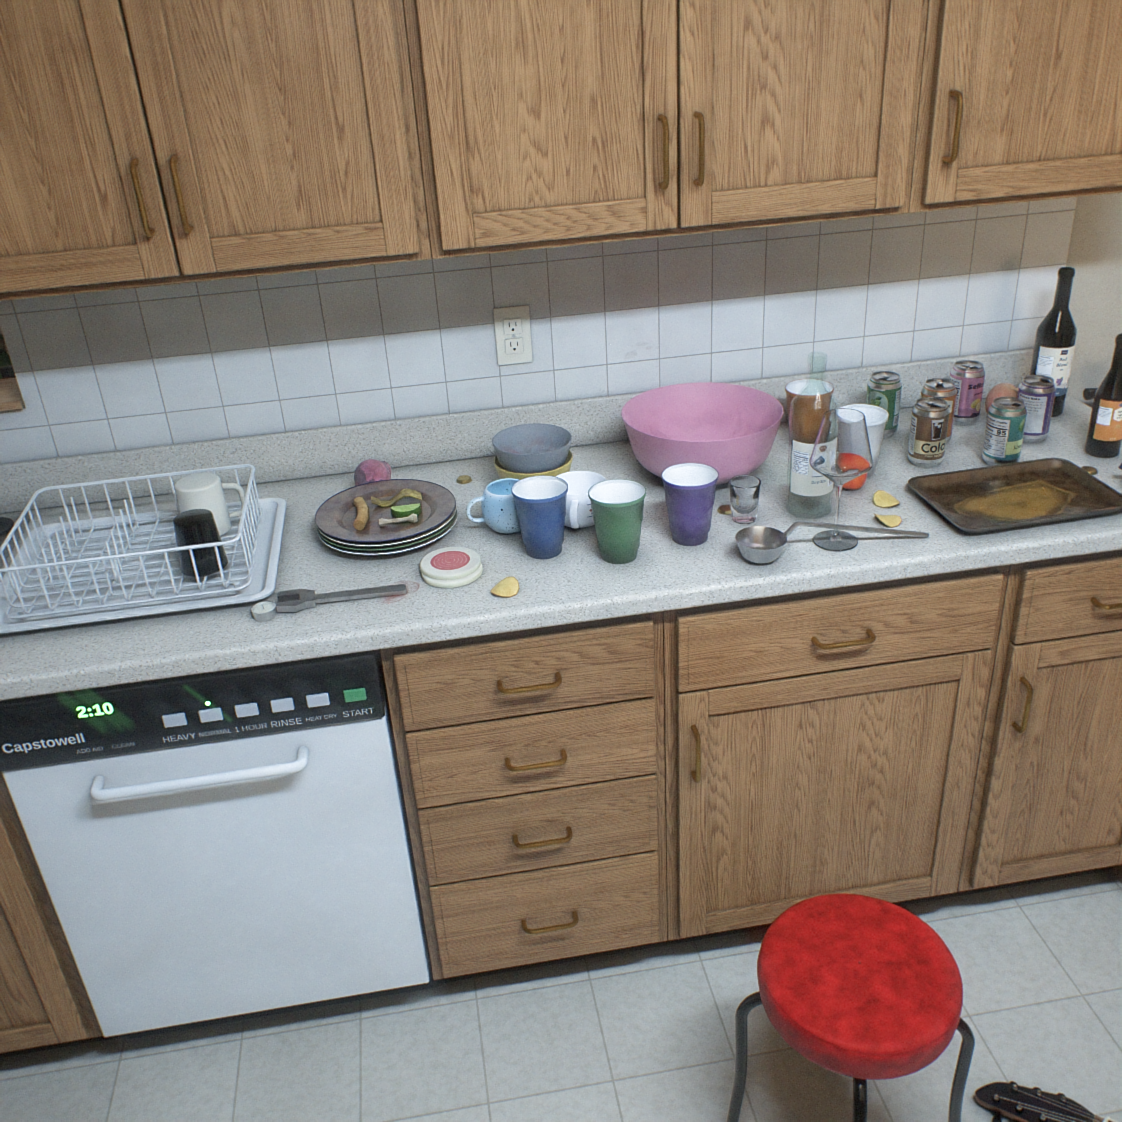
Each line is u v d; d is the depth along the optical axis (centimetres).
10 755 167.4
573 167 169.5
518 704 178.9
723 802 197.3
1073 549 180.1
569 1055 203.8
